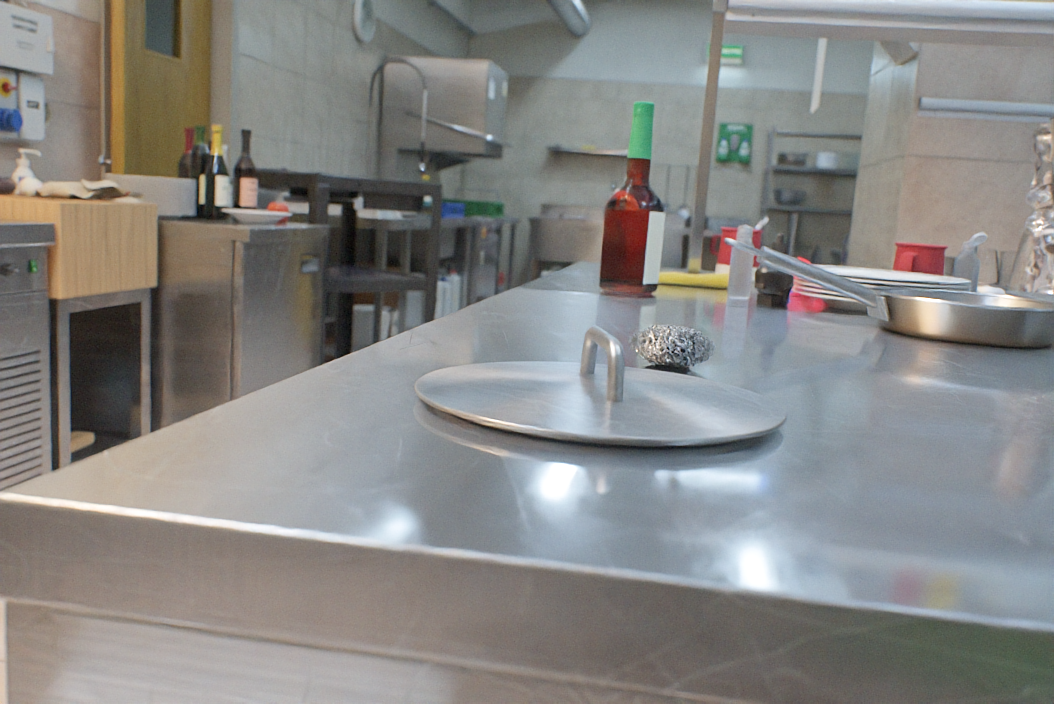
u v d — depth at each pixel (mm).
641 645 346
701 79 8660
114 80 3450
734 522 409
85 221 2454
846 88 8484
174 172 4315
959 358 999
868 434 601
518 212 9100
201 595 370
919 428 631
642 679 348
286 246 3079
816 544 388
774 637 338
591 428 522
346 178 3554
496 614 352
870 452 554
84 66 3481
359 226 4782
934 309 1127
